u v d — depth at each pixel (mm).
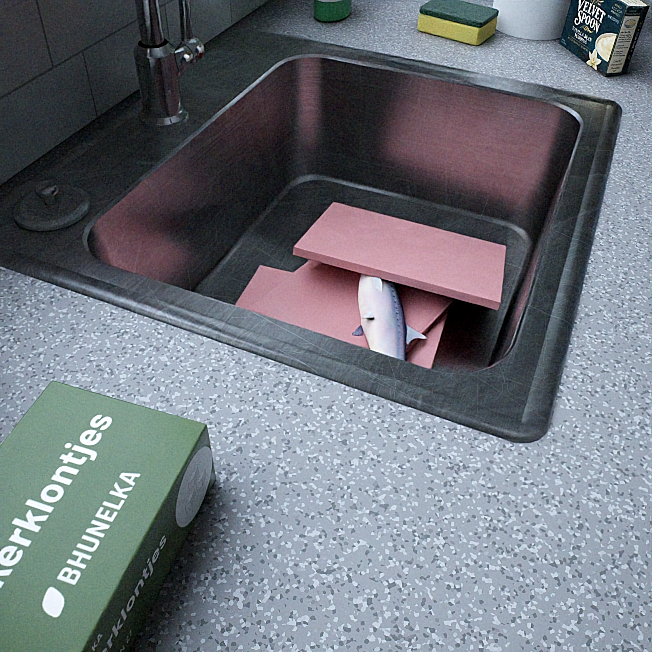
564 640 341
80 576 304
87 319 503
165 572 356
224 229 811
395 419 442
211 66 824
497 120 815
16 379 460
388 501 398
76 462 348
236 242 845
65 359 474
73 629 287
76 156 666
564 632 344
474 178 873
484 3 1016
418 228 844
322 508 394
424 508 395
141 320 504
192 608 350
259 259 828
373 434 433
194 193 730
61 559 310
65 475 342
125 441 359
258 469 412
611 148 698
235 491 401
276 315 730
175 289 526
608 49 816
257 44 876
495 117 814
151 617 346
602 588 361
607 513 394
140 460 350
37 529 320
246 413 443
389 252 763
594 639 341
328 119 907
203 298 519
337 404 450
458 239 834
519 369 472
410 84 832
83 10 658
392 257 752
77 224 585
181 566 366
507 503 398
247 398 452
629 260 568
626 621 348
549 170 813
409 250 778
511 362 477
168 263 717
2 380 459
